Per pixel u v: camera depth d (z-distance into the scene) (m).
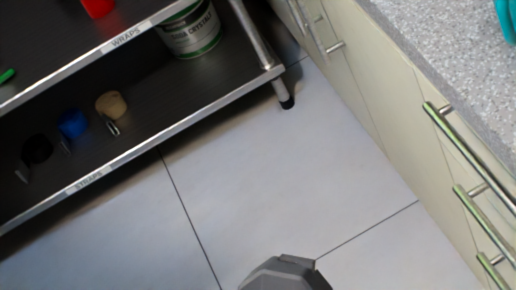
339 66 1.690
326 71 1.913
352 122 2.091
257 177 2.084
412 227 1.824
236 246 1.965
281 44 2.385
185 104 2.129
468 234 1.357
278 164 2.088
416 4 0.880
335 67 1.749
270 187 2.048
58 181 2.114
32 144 2.197
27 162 2.191
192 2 1.922
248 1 2.576
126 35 1.911
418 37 0.846
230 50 2.206
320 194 1.978
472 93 0.772
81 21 2.005
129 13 1.949
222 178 2.125
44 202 2.087
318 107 2.167
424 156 1.358
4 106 1.903
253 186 2.070
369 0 0.914
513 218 1.020
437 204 1.484
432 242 1.780
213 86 2.136
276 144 2.135
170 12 1.917
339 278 1.806
